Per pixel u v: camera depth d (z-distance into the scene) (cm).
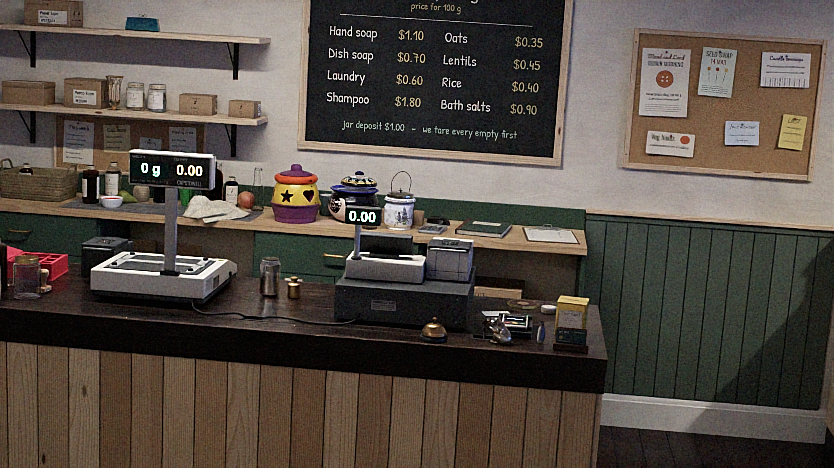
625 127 527.1
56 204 523.7
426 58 529.7
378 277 361.0
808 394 539.0
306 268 508.8
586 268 539.4
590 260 538.5
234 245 553.3
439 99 532.4
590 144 530.1
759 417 542.6
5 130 558.0
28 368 353.9
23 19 547.4
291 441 349.1
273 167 547.4
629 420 549.4
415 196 542.8
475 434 342.8
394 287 354.2
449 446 344.2
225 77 542.2
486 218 539.5
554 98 526.8
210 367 347.7
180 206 536.2
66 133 553.9
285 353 342.9
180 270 364.9
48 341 350.2
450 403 341.8
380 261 360.4
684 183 528.8
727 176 526.2
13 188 529.9
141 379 350.6
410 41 529.0
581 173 532.9
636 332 542.2
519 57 525.2
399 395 343.0
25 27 525.3
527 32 522.9
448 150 536.1
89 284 382.2
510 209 537.5
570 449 340.5
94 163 555.1
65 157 556.0
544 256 538.7
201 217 507.7
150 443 354.1
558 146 529.5
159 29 532.2
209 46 540.4
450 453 344.6
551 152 531.3
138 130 550.0
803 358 536.4
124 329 344.7
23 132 557.3
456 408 341.9
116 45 544.9
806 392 538.9
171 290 359.4
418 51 529.5
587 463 340.7
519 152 532.8
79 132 553.1
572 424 339.1
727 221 527.0
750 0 511.5
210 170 350.2
